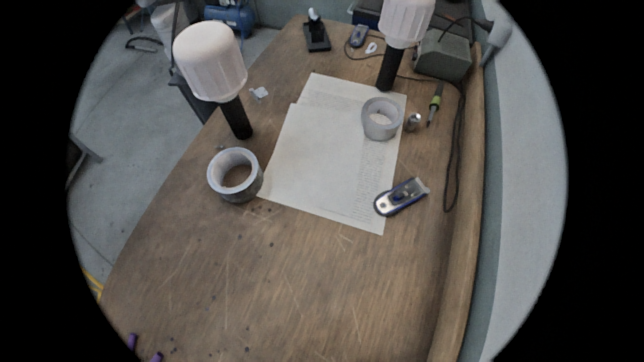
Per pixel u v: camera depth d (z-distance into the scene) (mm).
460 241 414
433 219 472
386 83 598
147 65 2077
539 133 306
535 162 302
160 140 1654
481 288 334
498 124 449
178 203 488
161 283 413
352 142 556
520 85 390
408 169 525
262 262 435
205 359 357
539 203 270
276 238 456
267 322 389
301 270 429
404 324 385
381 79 595
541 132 301
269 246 449
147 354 350
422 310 395
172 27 499
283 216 476
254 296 408
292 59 697
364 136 565
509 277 281
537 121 317
